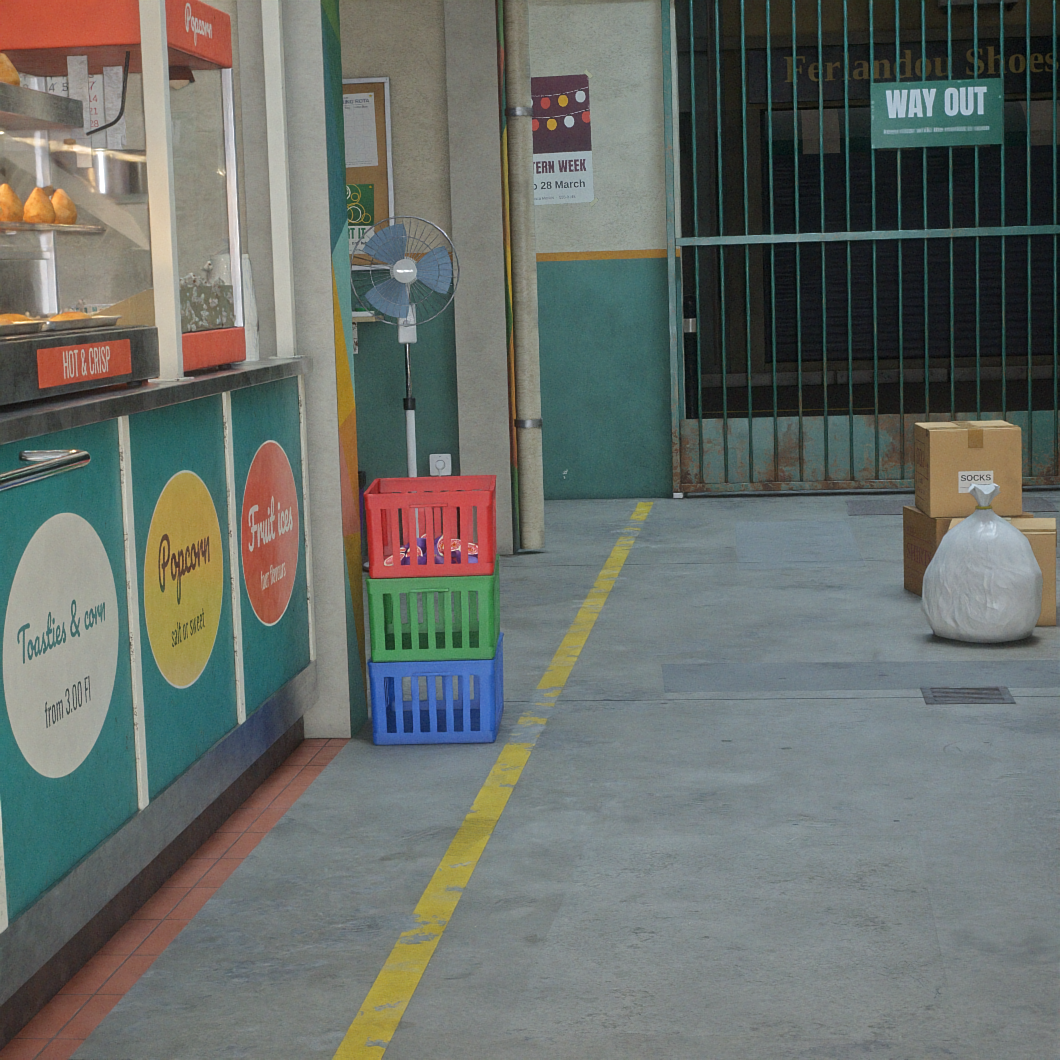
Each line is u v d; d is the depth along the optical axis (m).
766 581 7.722
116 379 3.805
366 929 3.755
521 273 8.543
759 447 10.502
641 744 5.145
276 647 4.895
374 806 4.626
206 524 4.309
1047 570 6.590
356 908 3.882
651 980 3.438
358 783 4.840
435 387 8.683
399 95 8.562
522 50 8.448
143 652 3.867
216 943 3.703
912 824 4.337
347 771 4.961
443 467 8.663
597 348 10.592
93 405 3.510
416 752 5.136
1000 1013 3.238
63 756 3.422
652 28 10.383
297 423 5.153
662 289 10.524
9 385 3.271
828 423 10.452
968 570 6.280
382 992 3.420
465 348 8.592
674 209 10.399
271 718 4.793
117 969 3.580
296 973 3.530
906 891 3.878
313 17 5.117
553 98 10.473
